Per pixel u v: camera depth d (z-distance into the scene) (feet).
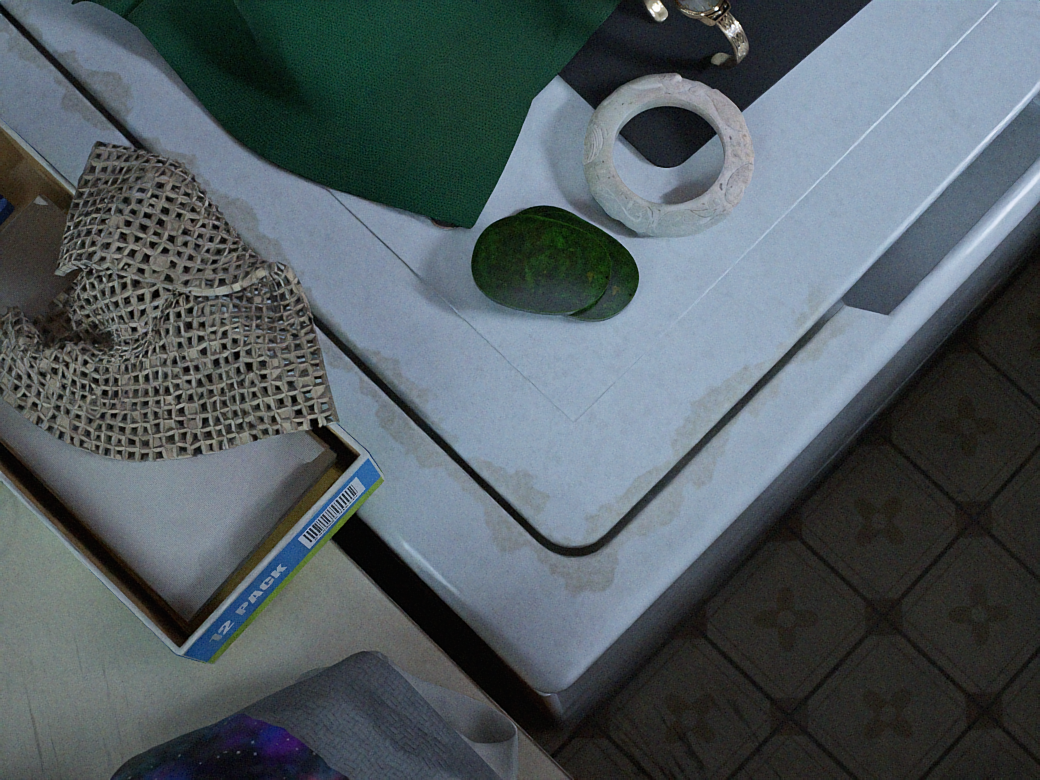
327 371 2.485
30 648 2.382
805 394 2.441
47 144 2.618
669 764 5.187
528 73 2.577
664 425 2.434
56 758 2.333
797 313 2.475
